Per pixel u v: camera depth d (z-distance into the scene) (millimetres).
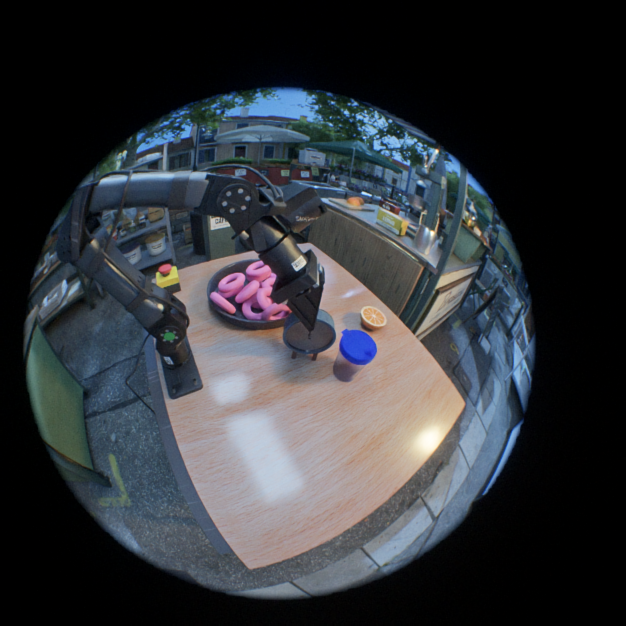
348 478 313
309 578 482
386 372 465
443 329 1784
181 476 293
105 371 1193
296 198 238
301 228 280
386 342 525
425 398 422
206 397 397
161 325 325
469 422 1106
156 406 372
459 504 624
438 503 719
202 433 350
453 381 1371
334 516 264
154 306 296
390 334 546
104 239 195
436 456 973
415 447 345
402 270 679
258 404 399
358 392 428
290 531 245
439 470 898
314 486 304
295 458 337
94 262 188
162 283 541
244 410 388
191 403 385
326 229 957
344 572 489
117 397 1092
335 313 577
